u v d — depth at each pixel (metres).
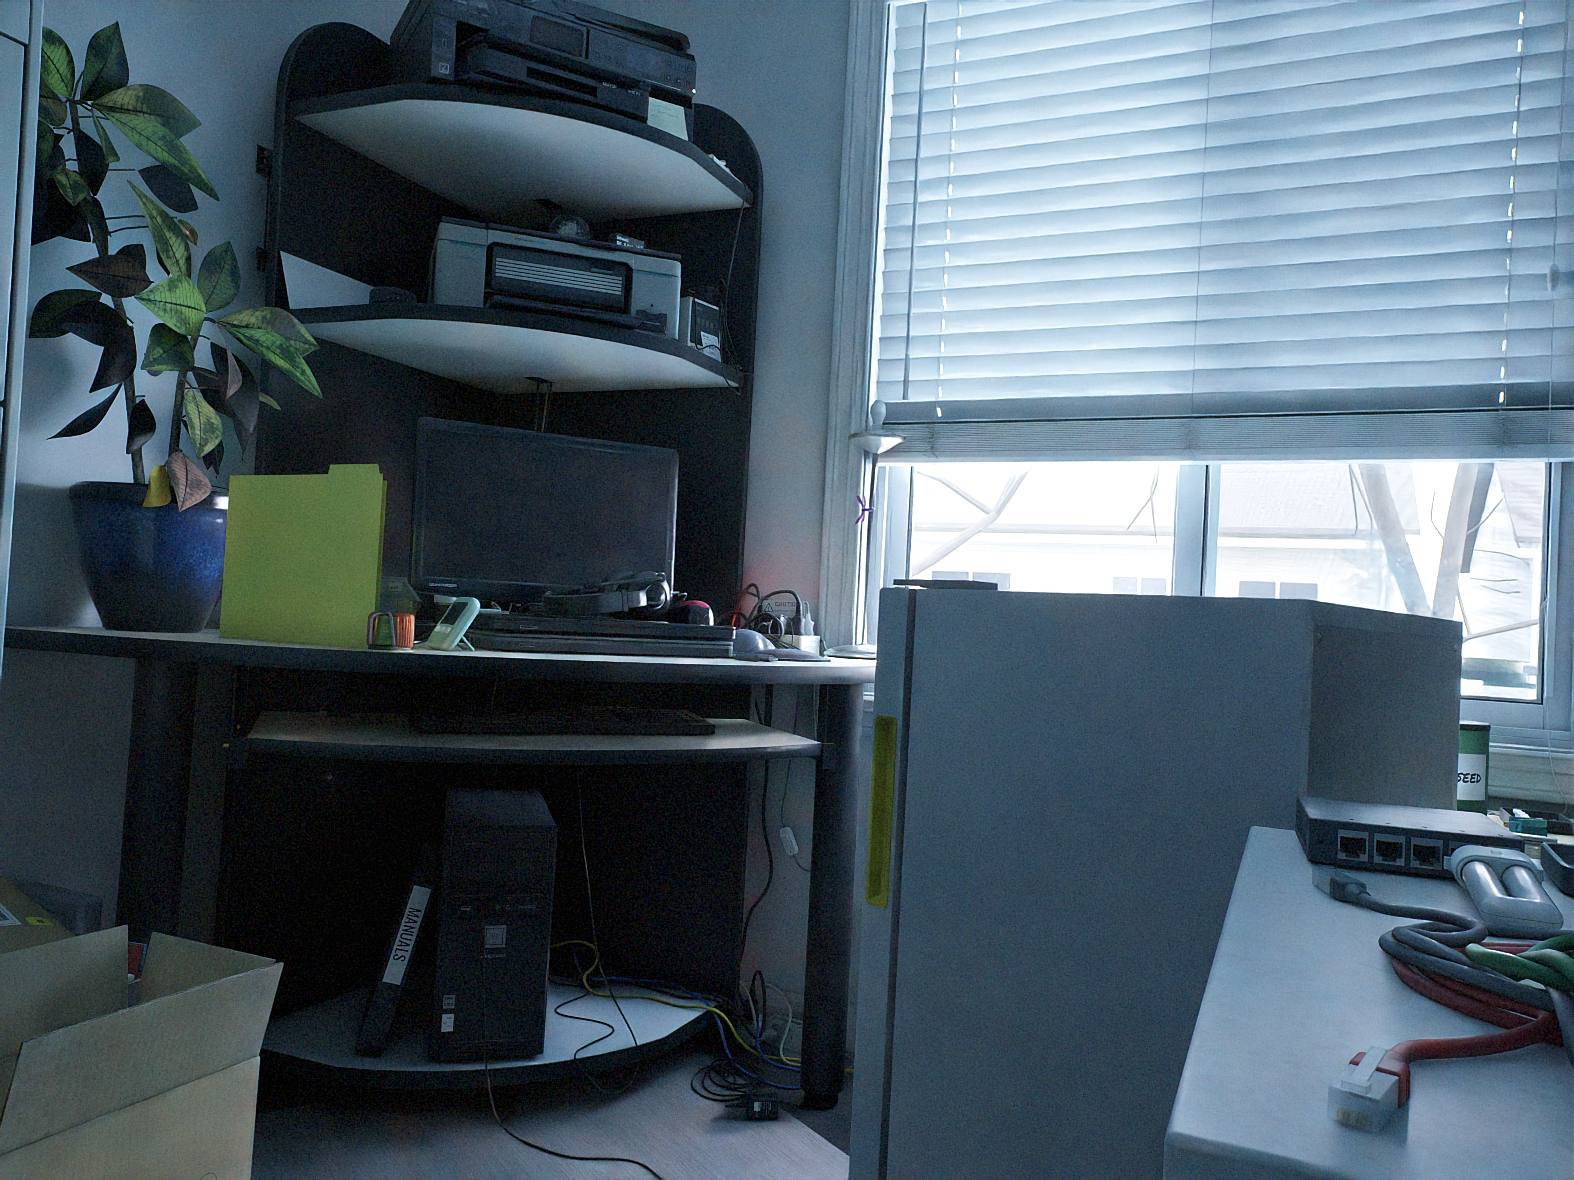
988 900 1.162
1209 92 2.091
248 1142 1.247
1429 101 1.944
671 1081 2.053
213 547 1.728
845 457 2.306
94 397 1.810
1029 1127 1.117
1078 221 2.168
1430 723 1.238
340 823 2.105
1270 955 0.453
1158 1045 1.036
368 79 2.187
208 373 1.798
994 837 1.162
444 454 2.004
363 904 2.165
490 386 2.475
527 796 2.163
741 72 2.450
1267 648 0.992
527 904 1.869
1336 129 2.009
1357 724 1.071
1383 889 0.590
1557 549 1.879
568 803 2.366
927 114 2.286
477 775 2.448
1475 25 1.931
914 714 1.237
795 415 2.365
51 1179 1.061
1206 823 1.018
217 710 2.031
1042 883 1.123
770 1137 1.855
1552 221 1.866
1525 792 1.825
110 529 1.660
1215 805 1.014
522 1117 1.883
